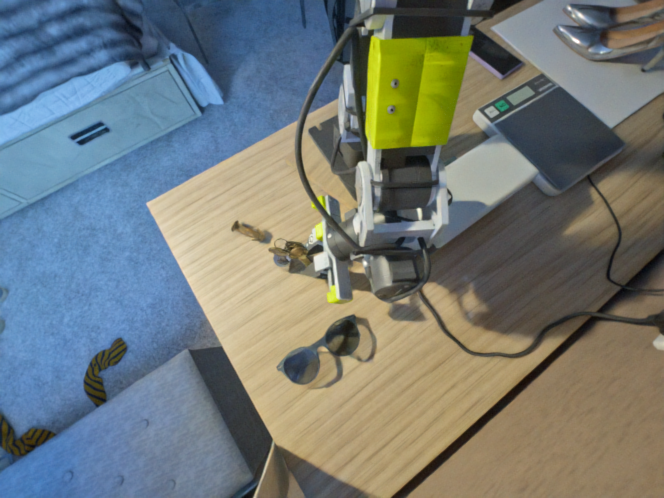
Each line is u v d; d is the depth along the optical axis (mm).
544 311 449
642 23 595
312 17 1737
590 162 501
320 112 570
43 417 1047
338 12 1424
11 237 1272
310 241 433
